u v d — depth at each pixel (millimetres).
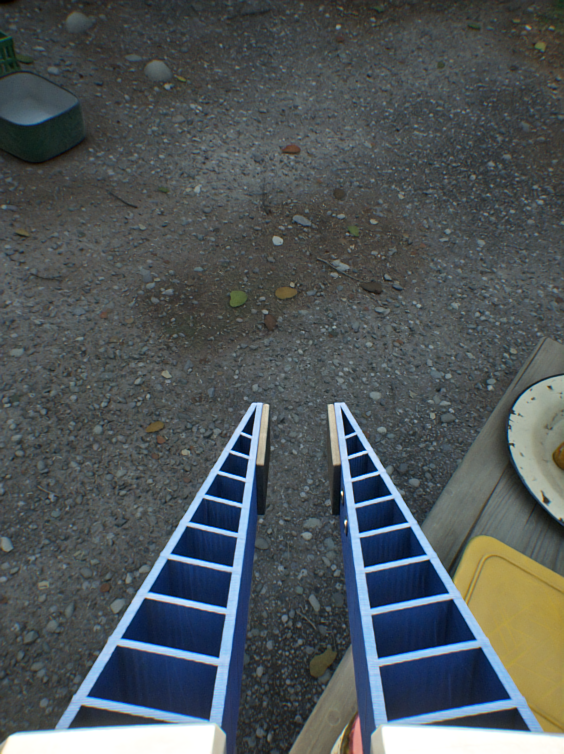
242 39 3012
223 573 116
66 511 1435
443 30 3299
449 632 112
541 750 82
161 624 111
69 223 2064
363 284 2037
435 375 1821
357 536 124
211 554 128
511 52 3209
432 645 112
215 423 1629
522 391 779
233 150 2441
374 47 3114
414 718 89
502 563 595
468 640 105
